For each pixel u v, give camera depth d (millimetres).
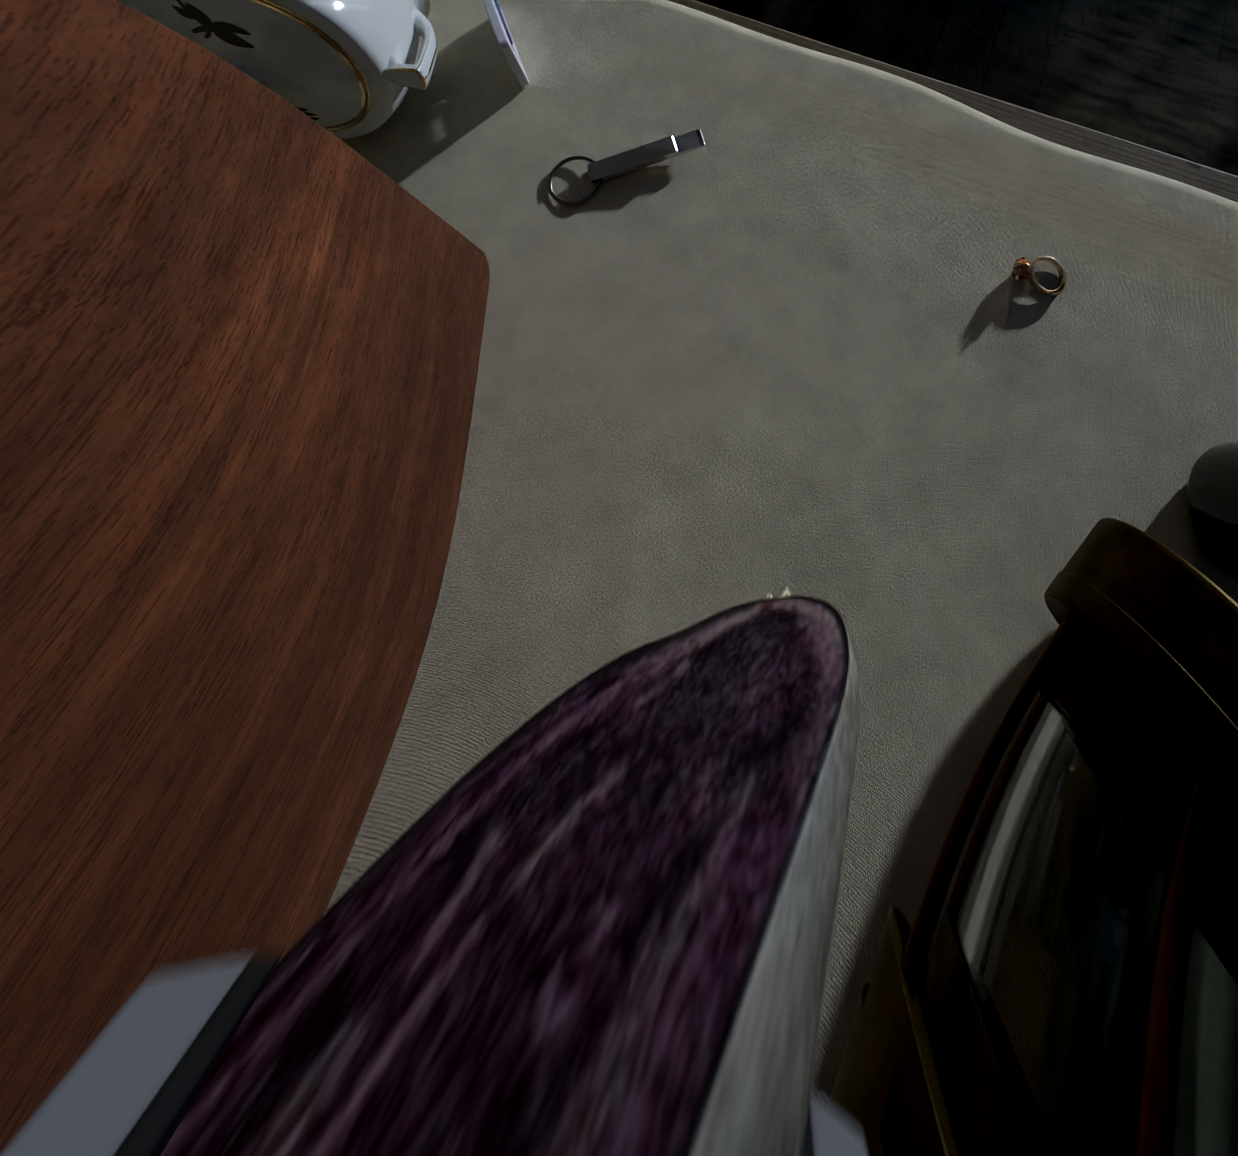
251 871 259
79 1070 63
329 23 346
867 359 376
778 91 445
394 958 82
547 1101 64
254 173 223
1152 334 390
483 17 457
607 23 460
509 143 419
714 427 357
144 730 216
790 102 442
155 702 216
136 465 198
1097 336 388
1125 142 444
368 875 93
